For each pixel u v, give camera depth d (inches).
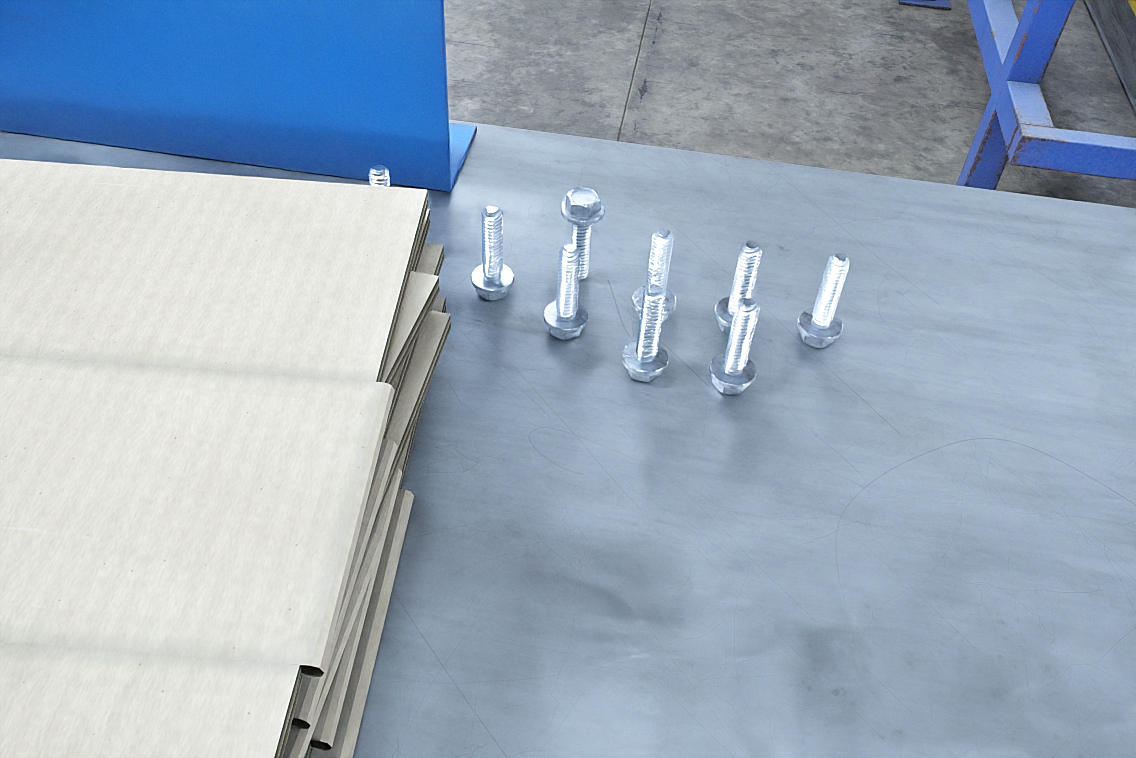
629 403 17.55
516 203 21.53
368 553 13.55
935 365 18.58
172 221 16.11
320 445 12.99
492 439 16.83
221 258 15.52
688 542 15.54
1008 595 15.12
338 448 12.97
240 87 20.67
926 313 19.61
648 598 14.80
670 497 16.14
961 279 20.40
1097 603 15.09
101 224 15.97
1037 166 67.00
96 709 10.37
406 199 16.80
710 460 16.72
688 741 13.29
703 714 13.56
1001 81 71.84
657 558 15.30
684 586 14.97
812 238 21.14
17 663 10.69
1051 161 66.58
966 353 18.85
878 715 13.67
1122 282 20.57
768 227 21.34
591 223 18.48
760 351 18.63
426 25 19.00
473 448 16.67
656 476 16.43
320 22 19.32
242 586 11.47
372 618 14.02
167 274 15.20
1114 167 66.14
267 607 11.29
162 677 10.65
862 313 19.52
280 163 21.89
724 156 23.19
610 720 13.44
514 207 21.43
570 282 17.76
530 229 20.92
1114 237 21.66
